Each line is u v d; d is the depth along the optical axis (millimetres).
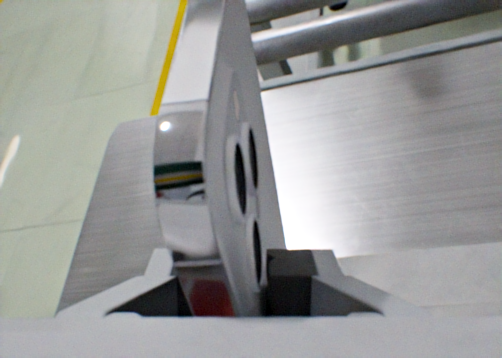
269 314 116
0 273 1864
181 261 81
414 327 72
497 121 536
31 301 1738
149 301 102
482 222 485
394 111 590
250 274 93
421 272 481
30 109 2360
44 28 2721
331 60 1828
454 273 469
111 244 640
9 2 3046
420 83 598
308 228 550
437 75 595
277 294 110
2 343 68
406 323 74
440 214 505
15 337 70
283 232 184
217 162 79
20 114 2368
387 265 496
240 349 67
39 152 2163
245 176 93
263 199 137
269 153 161
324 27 717
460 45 648
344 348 67
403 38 1759
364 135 588
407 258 493
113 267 619
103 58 2365
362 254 512
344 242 526
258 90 146
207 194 75
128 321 75
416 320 75
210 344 68
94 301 96
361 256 511
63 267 1768
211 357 66
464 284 461
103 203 683
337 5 1951
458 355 66
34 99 2392
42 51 2600
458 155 531
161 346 68
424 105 580
